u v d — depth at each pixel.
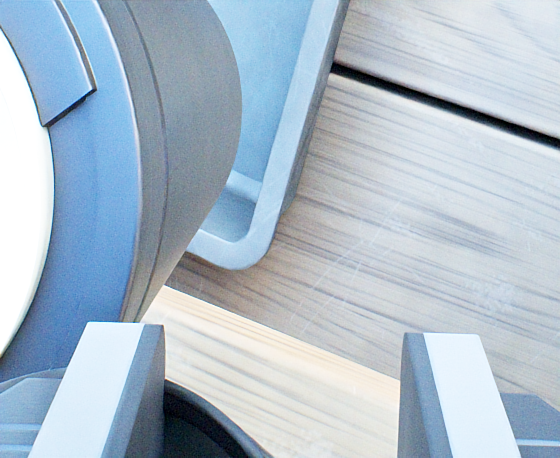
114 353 0.123
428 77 0.610
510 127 0.618
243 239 0.583
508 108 0.599
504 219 0.602
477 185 0.605
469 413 0.114
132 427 0.108
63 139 0.161
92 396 0.114
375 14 0.616
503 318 0.605
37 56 0.157
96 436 0.106
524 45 0.595
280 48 0.625
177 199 0.192
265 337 0.410
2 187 0.164
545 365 0.600
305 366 0.400
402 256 0.618
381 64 0.616
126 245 0.160
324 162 0.627
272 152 0.575
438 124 0.609
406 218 0.617
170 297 0.420
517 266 0.602
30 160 0.154
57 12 0.157
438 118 0.609
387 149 0.617
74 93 0.157
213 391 0.409
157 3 0.210
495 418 0.113
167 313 0.412
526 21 0.594
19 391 0.126
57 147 0.161
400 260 0.619
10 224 0.164
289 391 0.401
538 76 0.594
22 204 0.164
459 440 0.108
